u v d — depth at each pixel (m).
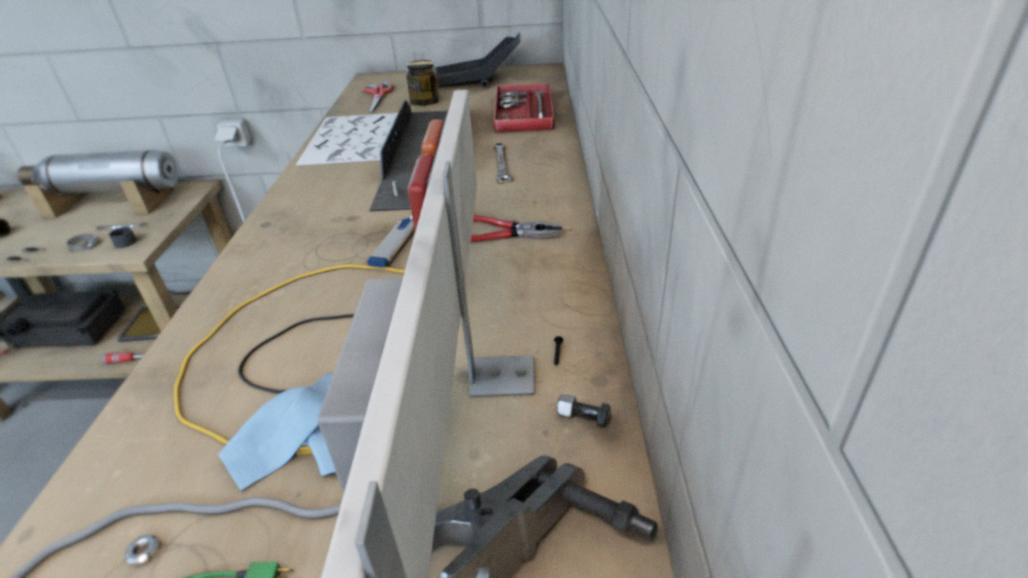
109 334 1.951
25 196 1.865
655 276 0.510
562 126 1.283
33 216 1.747
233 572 0.495
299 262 0.895
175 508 0.549
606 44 0.763
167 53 1.680
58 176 1.679
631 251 0.629
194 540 0.528
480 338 0.730
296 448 0.587
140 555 0.511
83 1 1.602
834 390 0.209
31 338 1.885
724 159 0.317
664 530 0.512
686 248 0.403
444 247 0.508
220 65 1.698
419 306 0.394
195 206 1.746
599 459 0.574
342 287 0.835
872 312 0.183
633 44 0.572
